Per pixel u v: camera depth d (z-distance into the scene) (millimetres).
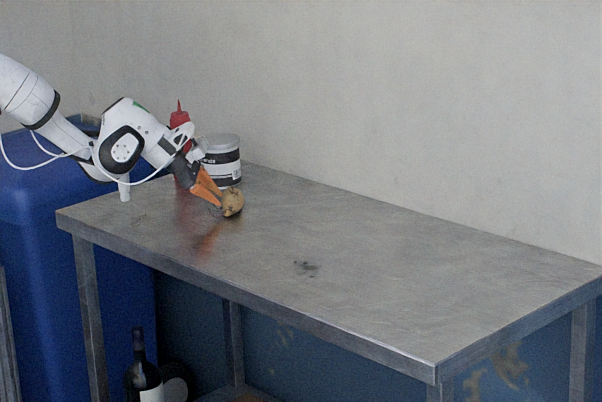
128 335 3502
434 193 2805
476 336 2225
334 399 3279
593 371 2605
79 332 3358
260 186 3059
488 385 2844
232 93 3244
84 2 3640
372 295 2414
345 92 2929
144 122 2775
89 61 3706
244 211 2895
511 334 2281
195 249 2684
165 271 2677
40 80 2689
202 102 3350
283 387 3432
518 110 2563
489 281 2451
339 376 3237
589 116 2438
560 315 2386
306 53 2992
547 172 2552
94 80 3714
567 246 2566
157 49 3436
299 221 2816
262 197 2981
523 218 2632
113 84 3645
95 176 2821
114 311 3437
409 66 2755
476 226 2738
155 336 3591
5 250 3246
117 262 3400
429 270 2517
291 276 2520
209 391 3714
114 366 3490
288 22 3009
